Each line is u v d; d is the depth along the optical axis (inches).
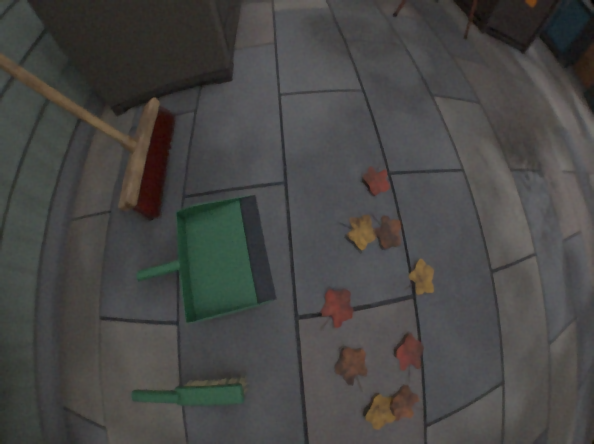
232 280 17.77
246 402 14.90
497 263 17.37
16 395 7.46
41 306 14.04
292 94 24.40
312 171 20.83
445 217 19.10
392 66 25.96
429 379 14.76
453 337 15.67
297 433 14.06
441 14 33.75
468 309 16.29
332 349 16.09
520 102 25.62
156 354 15.93
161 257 18.61
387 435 13.57
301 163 21.12
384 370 15.35
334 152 21.44
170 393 12.78
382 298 17.14
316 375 15.51
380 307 16.93
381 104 23.52
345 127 22.42
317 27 29.05
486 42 31.70
